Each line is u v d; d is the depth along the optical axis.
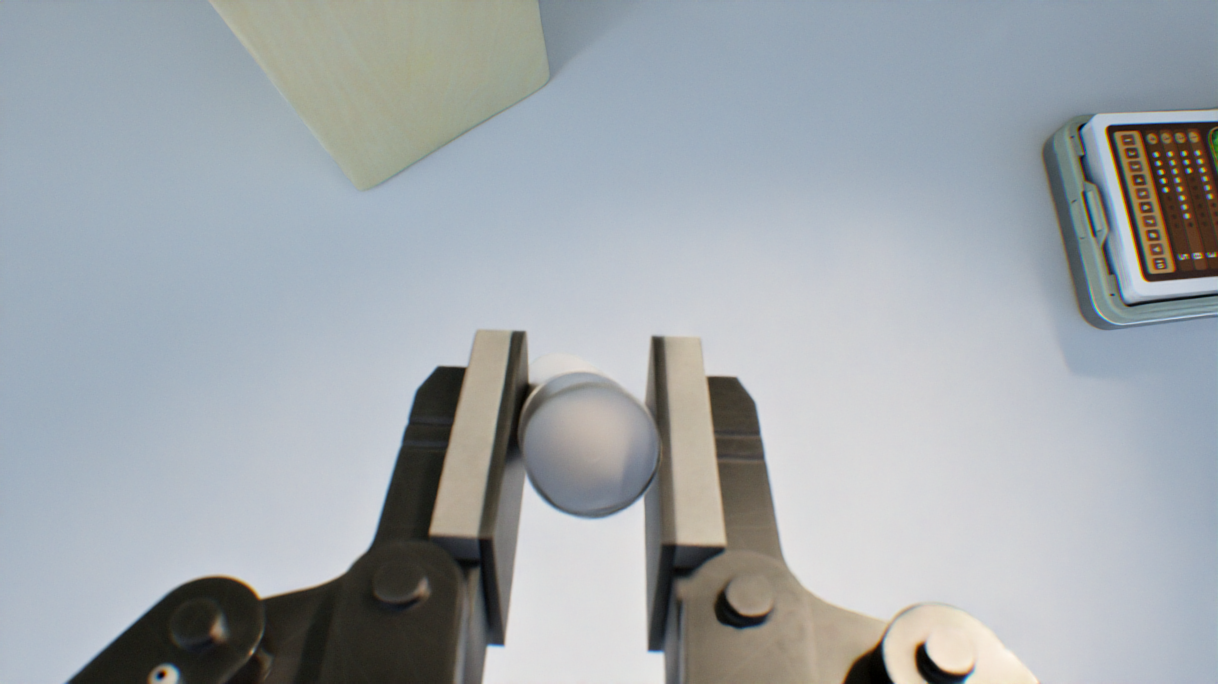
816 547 0.239
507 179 0.267
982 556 0.236
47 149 0.277
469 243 0.263
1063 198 0.251
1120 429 0.242
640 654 0.234
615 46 0.276
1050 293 0.253
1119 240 0.231
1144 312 0.232
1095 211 0.236
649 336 0.254
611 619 0.236
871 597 0.235
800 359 0.251
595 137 0.269
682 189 0.264
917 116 0.267
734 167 0.265
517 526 0.106
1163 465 0.239
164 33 0.286
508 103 0.269
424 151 0.265
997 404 0.246
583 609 0.237
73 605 0.242
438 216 0.265
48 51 0.287
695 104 0.271
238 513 0.247
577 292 0.258
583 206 0.264
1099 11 0.275
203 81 0.280
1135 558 0.234
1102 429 0.243
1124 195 0.233
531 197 0.265
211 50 0.283
